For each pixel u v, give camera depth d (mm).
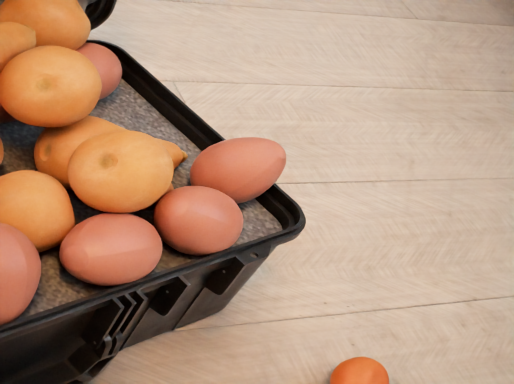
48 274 620
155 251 606
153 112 797
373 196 1003
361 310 858
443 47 1337
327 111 1109
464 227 1008
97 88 628
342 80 1177
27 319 559
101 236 581
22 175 596
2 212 579
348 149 1059
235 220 645
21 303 553
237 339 785
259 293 836
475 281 942
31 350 618
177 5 1201
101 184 589
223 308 795
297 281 863
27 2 696
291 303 838
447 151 1120
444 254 961
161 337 762
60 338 629
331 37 1258
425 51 1310
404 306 880
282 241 697
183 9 1197
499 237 1013
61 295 609
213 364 756
